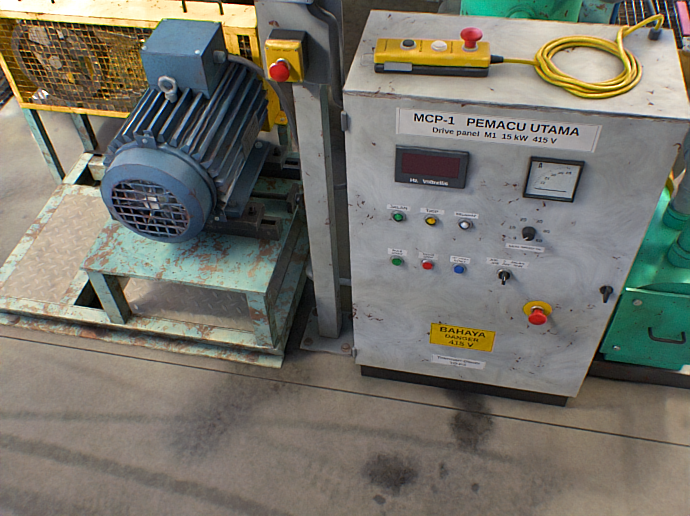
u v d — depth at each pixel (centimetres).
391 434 187.6
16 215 253.1
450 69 124.6
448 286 158.3
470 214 140.2
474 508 173.0
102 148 260.8
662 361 184.4
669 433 184.3
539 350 169.1
